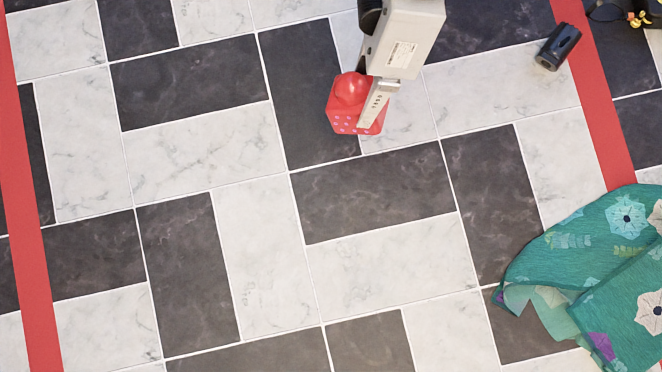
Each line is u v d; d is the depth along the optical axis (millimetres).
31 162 992
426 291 953
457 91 999
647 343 926
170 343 947
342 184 979
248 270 961
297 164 985
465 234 965
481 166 980
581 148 982
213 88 1006
